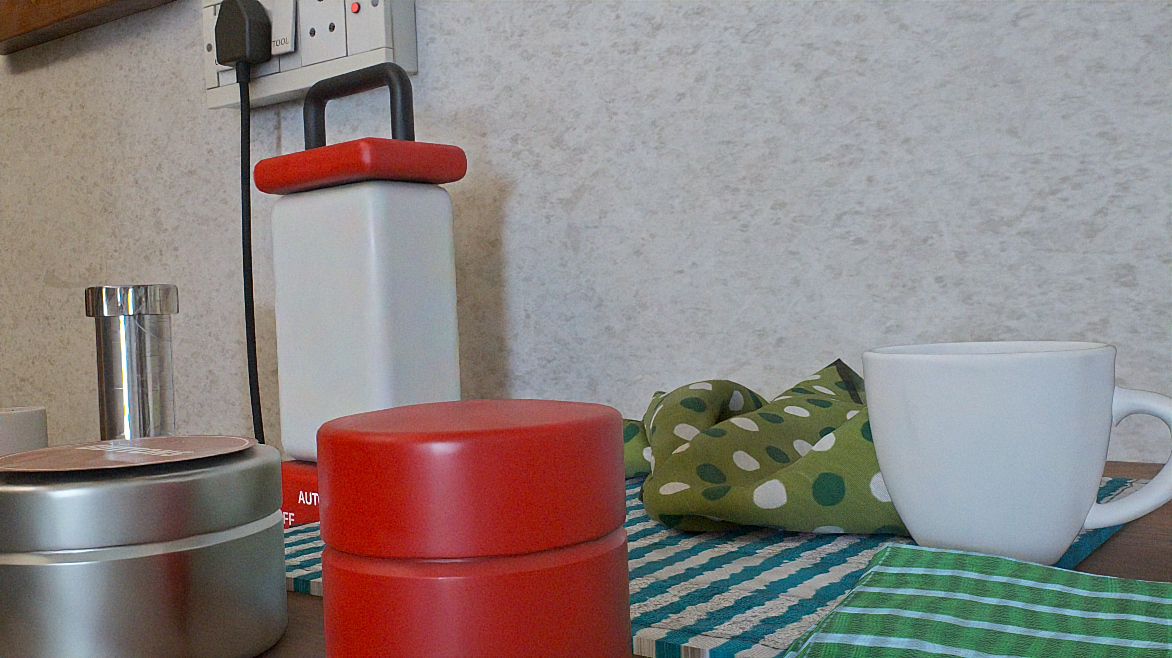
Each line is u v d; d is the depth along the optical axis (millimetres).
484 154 693
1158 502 284
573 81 650
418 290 580
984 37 511
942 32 522
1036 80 498
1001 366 272
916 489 289
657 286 621
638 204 626
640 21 621
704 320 604
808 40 562
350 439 166
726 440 373
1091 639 211
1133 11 474
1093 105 485
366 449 164
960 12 517
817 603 267
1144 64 472
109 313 654
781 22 570
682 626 253
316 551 348
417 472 161
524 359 680
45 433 944
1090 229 487
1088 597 240
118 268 938
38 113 1004
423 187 589
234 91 787
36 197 1012
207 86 805
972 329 519
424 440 161
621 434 180
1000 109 508
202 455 250
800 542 333
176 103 881
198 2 859
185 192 878
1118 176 480
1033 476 275
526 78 670
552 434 165
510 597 162
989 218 512
